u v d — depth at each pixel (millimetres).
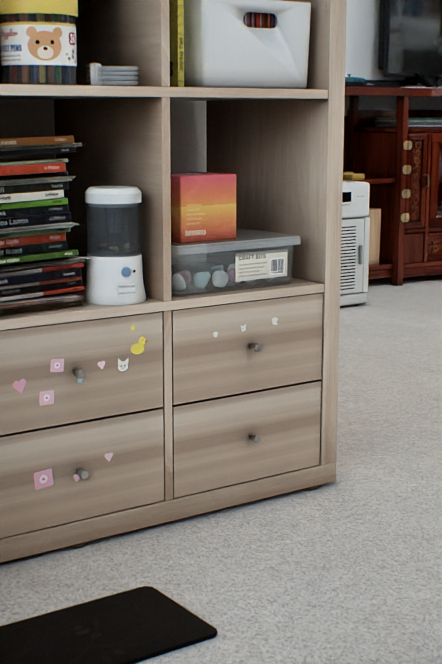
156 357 1854
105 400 1810
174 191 1883
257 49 1900
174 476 1916
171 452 1903
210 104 2275
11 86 1628
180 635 1505
